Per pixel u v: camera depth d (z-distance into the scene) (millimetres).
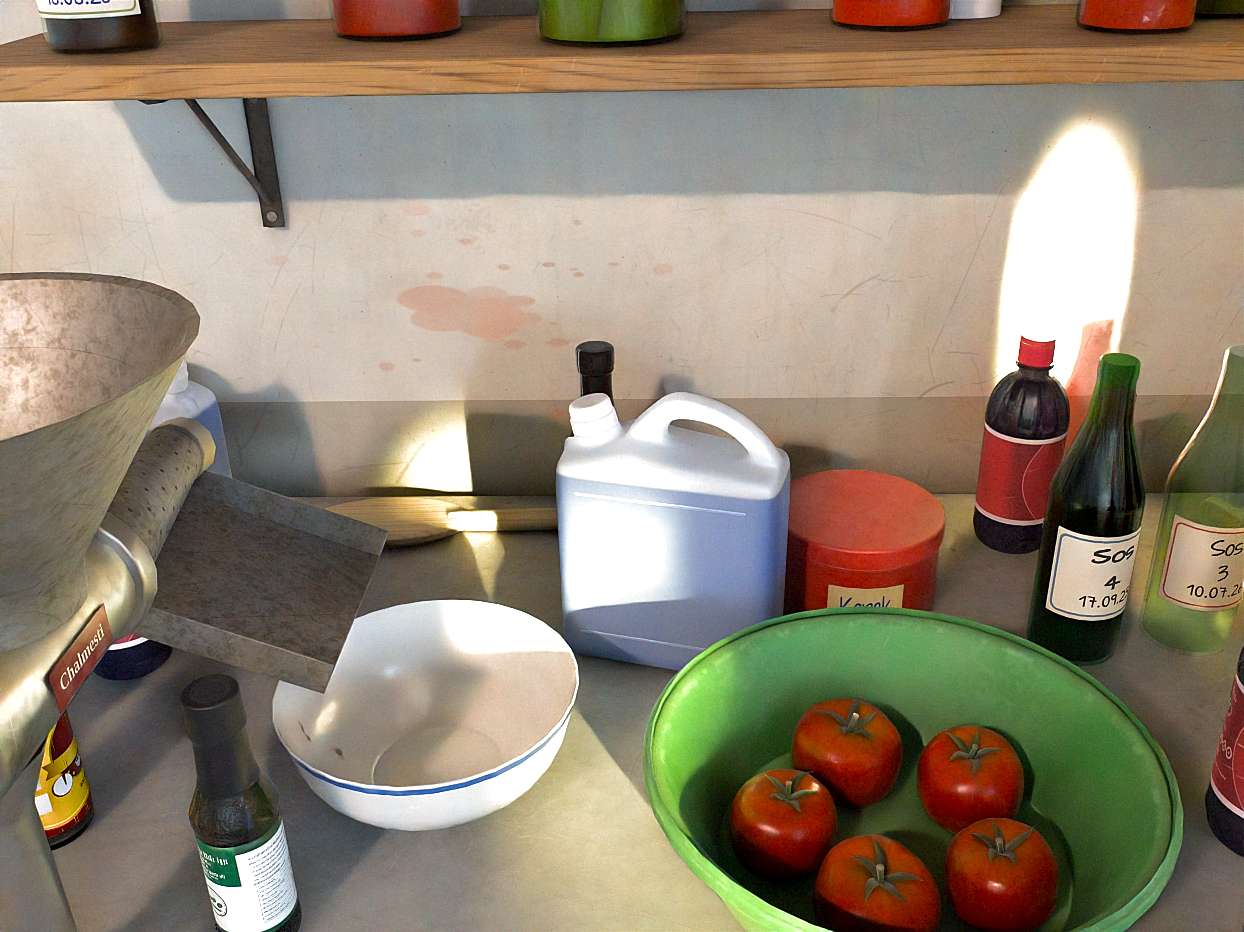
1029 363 974
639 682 889
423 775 796
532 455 1142
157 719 862
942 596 983
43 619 540
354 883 719
